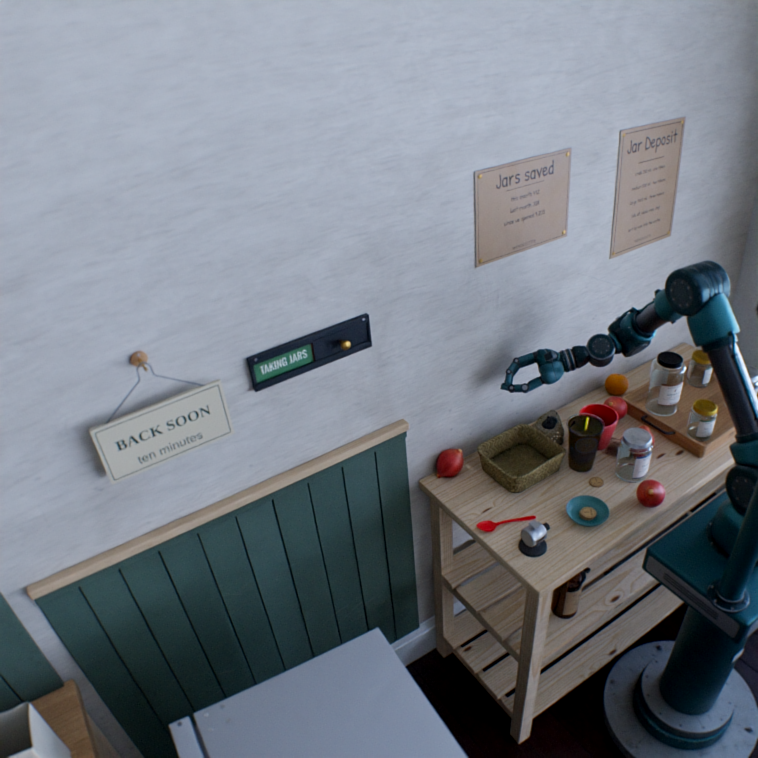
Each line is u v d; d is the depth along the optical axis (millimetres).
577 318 1791
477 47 1231
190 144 1035
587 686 1992
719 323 1298
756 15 1631
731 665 1588
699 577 1363
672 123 1638
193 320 1186
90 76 903
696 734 1685
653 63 1504
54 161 933
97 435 1142
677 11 1466
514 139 1387
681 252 1930
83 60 887
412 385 1565
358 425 1530
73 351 1087
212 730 1128
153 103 972
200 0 933
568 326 1785
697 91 1639
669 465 1677
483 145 1351
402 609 1970
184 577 1442
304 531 1581
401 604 1954
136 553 1319
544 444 1730
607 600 1749
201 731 1128
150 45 928
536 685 1693
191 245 1118
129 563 1335
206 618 1539
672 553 1428
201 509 1389
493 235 1480
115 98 938
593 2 1324
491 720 1935
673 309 1377
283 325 1296
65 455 1165
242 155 1091
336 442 1517
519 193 1464
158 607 1441
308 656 1829
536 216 1525
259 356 1284
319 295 1309
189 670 1592
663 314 1423
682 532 1476
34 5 816
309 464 1483
